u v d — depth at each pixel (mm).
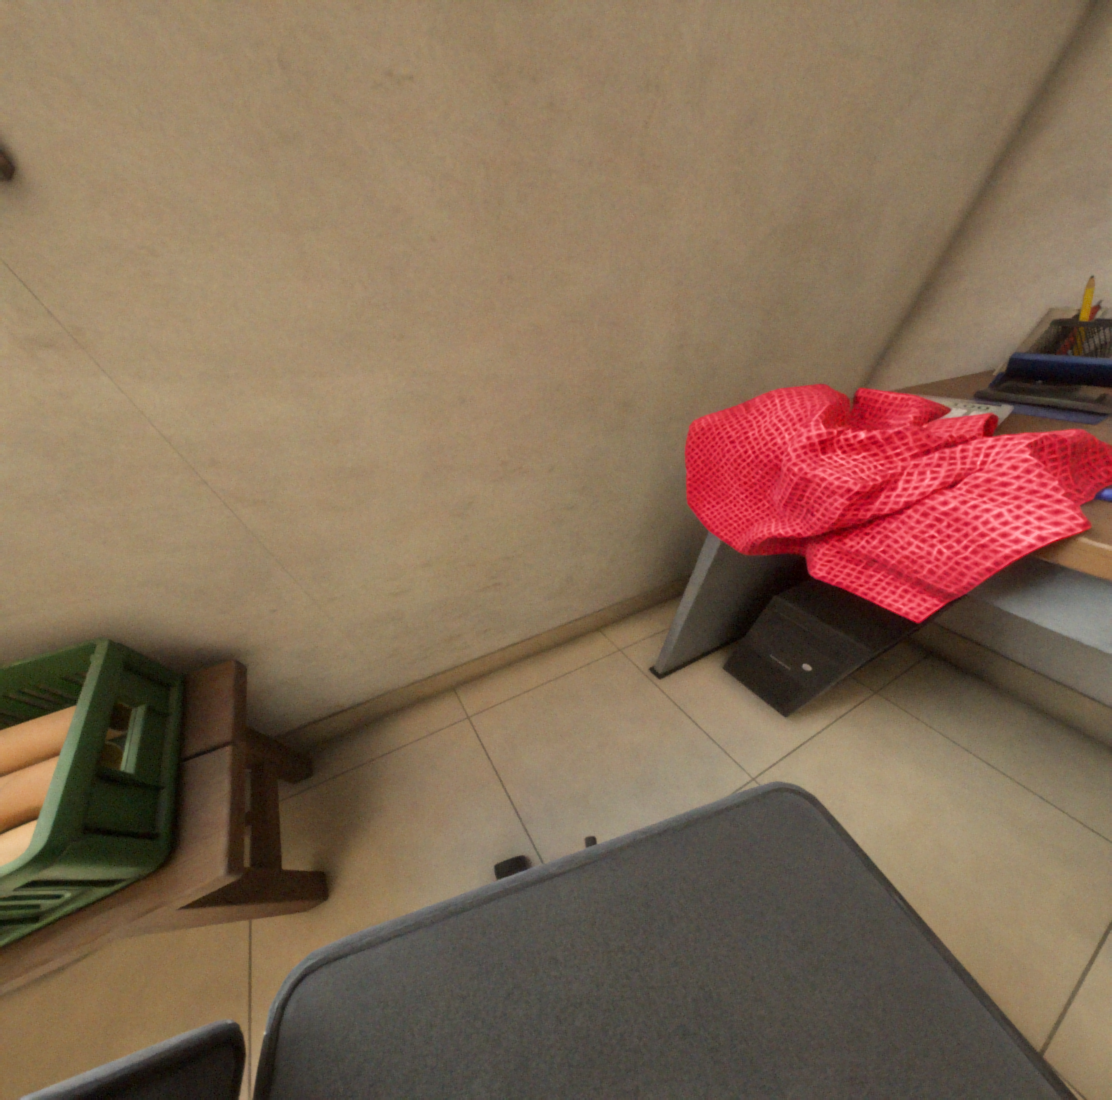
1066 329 518
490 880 596
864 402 380
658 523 816
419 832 651
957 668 911
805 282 552
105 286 266
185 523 392
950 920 551
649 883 285
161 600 435
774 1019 227
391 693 780
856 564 338
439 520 540
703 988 237
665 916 267
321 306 326
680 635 756
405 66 261
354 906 573
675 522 846
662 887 282
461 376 419
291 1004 245
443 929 272
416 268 338
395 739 787
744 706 837
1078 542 224
